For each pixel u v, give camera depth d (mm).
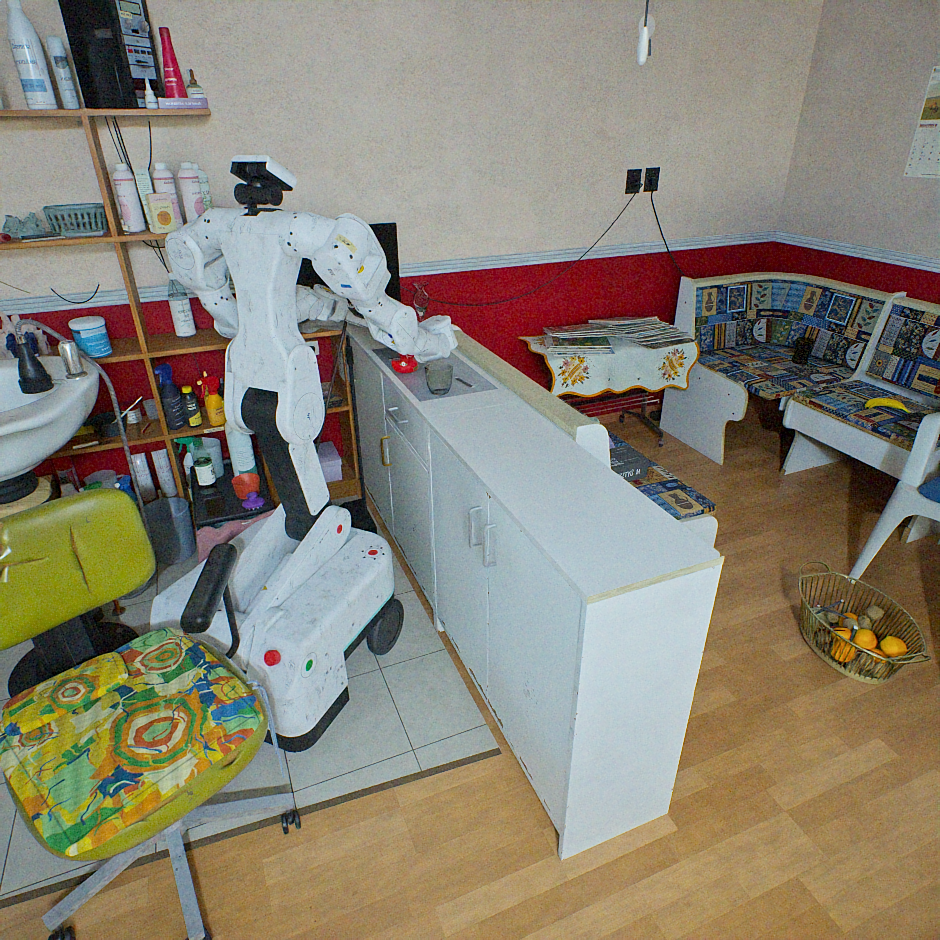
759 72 3137
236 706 1315
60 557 1400
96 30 1974
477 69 2644
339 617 1761
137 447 2784
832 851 1541
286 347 1619
